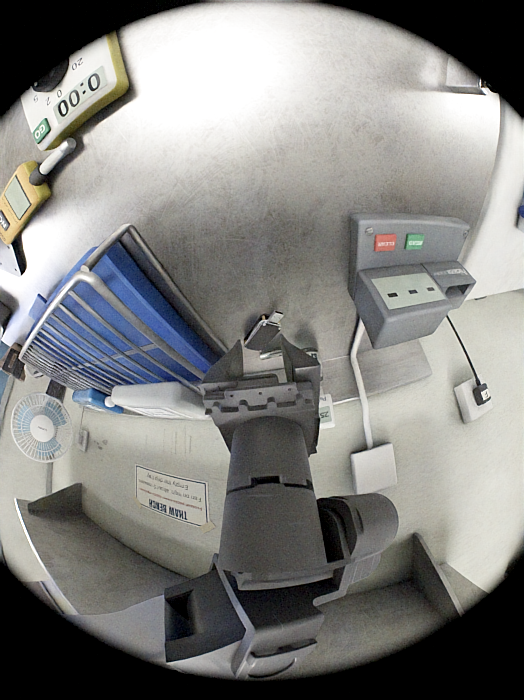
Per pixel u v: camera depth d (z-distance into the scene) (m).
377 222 0.109
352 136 0.065
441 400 0.241
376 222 0.110
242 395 0.126
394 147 0.063
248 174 0.098
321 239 0.149
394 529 0.056
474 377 0.205
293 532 0.050
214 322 0.243
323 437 0.295
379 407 0.289
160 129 0.055
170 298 0.199
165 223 0.123
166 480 0.306
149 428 0.392
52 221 0.076
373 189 0.100
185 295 0.198
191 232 0.136
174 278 0.176
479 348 0.243
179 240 0.141
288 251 0.161
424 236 0.109
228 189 0.108
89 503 0.271
